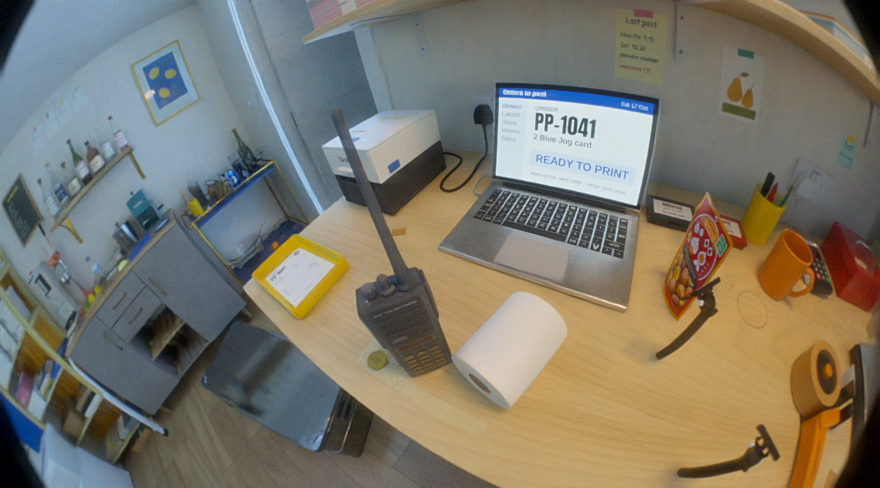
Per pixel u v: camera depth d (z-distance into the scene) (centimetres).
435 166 65.7
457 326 36.7
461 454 24.0
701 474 10.7
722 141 35.9
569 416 24.4
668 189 47.8
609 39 39.1
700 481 12.4
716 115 34.0
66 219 57.6
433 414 28.1
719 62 27.2
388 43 66.0
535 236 44.5
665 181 50.5
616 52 40.0
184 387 121.2
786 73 16.4
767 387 14.9
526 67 53.2
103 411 67.7
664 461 16.5
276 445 95.7
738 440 13.1
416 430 26.9
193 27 98.3
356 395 31.2
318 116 144.0
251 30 94.7
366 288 21.6
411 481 81.7
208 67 120.5
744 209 37.4
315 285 43.6
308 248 56.3
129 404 74.9
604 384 25.9
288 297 46.0
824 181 17.5
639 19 32.6
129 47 66.2
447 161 73.7
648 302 31.7
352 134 58.0
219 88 133.2
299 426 74.5
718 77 29.2
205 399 115.0
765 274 24.2
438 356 29.9
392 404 29.8
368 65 73.0
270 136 143.1
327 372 34.3
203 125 132.6
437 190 63.4
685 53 30.9
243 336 108.3
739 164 35.4
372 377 32.9
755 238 30.2
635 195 41.7
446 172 69.1
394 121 58.2
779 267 20.8
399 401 30.0
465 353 25.6
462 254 45.0
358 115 167.3
